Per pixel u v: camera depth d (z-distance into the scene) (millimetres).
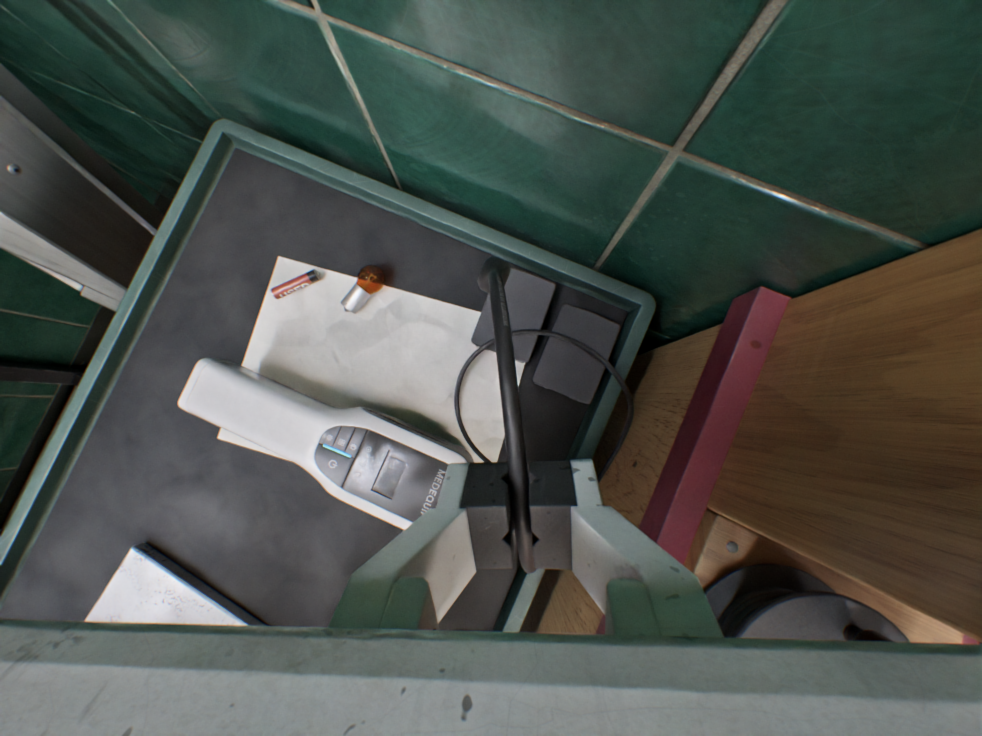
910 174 159
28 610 344
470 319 349
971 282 157
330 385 349
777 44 136
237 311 359
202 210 370
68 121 719
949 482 136
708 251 267
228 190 369
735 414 268
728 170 198
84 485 351
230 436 349
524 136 236
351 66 243
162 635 54
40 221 331
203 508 345
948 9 111
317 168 351
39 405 1024
